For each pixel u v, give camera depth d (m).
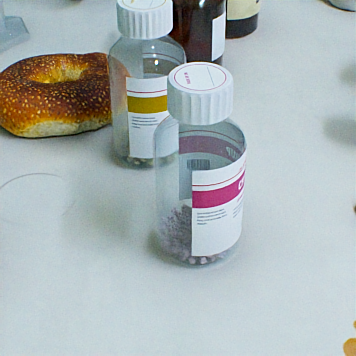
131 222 0.444
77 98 0.504
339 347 0.369
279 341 0.372
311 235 0.435
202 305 0.392
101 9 0.678
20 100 0.502
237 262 0.417
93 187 0.471
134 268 0.414
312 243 0.429
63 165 0.489
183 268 0.413
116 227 0.441
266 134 0.518
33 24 0.654
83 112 0.503
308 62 0.599
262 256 0.421
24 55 0.609
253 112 0.540
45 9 0.679
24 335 0.375
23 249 0.426
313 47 0.619
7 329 0.378
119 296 0.397
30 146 0.507
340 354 0.365
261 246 0.428
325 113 0.539
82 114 0.503
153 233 0.437
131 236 0.434
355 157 0.496
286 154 0.499
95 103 0.507
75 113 0.501
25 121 0.501
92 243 0.430
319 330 0.378
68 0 0.694
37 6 0.684
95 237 0.434
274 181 0.476
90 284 0.404
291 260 0.418
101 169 0.486
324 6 0.683
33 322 0.382
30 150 0.503
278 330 0.378
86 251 0.424
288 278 0.407
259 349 0.368
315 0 0.694
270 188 0.470
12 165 0.490
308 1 0.692
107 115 0.515
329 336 0.375
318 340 0.373
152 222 0.444
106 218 0.447
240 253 0.423
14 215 0.449
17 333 0.376
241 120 0.532
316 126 0.526
